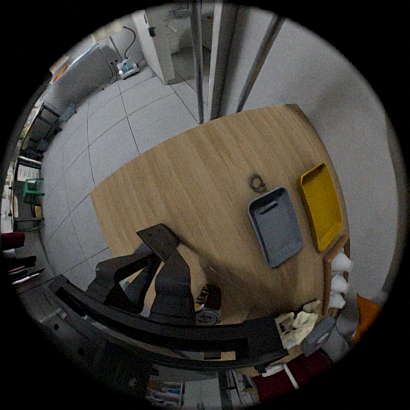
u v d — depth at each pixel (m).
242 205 0.185
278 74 0.166
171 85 1.052
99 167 1.027
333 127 0.139
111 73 0.980
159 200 0.183
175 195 0.184
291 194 0.186
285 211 0.180
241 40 0.132
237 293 0.182
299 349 0.179
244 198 0.185
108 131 1.034
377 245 0.082
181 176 0.184
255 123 0.187
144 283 0.093
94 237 1.014
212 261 0.183
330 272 0.160
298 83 0.142
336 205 0.173
